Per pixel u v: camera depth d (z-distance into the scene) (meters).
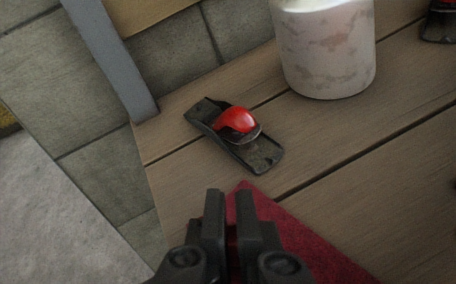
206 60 0.464
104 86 0.438
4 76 0.395
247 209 0.105
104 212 0.552
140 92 0.410
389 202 0.238
